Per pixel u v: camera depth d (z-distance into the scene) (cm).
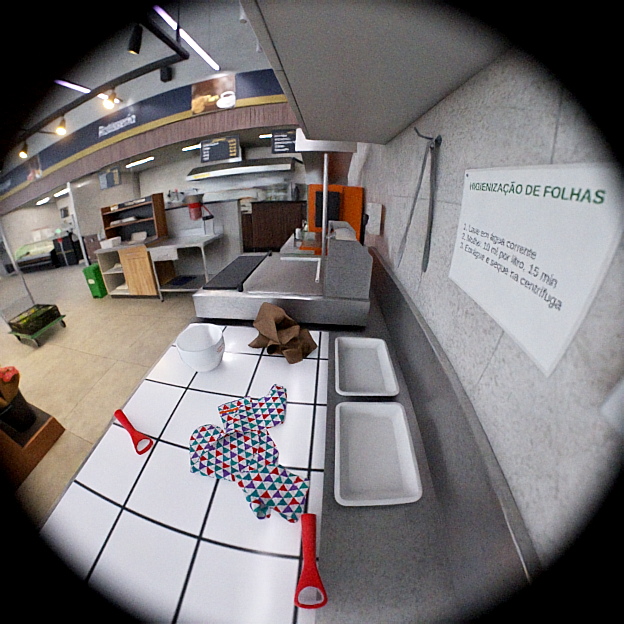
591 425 9.3
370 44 17.3
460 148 27.5
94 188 490.6
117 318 248.4
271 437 39.2
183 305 279.9
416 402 43.6
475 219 26.8
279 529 24.6
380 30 14.5
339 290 67.8
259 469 31.4
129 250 253.5
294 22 14.1
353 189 123.4
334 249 61.8
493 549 13.0
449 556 18.7
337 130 61.4
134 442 32.7
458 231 32.1
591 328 10.5
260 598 16.0
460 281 32.5
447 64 18.1
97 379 153.7
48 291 355.0
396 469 32.8
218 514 25.6
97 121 316.6
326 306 68.7
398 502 26.3
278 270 87.4
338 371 52.5
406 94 30.0
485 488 17.7
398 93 30.2
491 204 22.6
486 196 23.3
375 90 30.5
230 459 34.1
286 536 23.7
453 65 17.9
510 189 18.5
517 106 14.0
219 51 265.0
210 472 30.5
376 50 18.4
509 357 20.7
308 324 73.8
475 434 22.7
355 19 13.3
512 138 16.3
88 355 179.7
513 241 19.5
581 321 11.3
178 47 95.5
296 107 42.3
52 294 336.0
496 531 13.7
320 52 20.0
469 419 24.8
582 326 11.3
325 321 71.3
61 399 125.9
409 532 23.3
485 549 13.9
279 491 29.2
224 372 53.7
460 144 27.2
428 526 23.6
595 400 9.4
